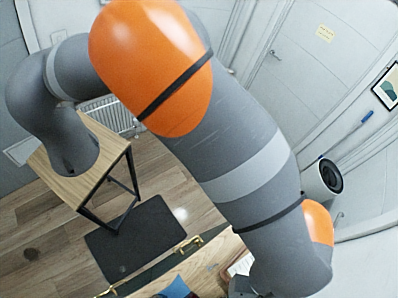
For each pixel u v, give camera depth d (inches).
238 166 7.03
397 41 21.24
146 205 57.23
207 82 5.84
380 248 10.58
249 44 60.45
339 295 10.28
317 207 9.74
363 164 36.54
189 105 5.98
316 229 8.54
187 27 5.63
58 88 9.67
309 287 6.65
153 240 51.67
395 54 23.55
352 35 32.68
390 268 7.66
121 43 4.90
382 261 9.11
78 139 21.02
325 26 37.81
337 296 10.37
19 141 35.34
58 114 17.16
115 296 22.11
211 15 48.48
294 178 7.47
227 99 6.28
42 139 16.35
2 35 16.17
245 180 7.12
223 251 22.22
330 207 35.09
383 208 17.62
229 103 6.34
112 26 4.74
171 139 7.07
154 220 55.21
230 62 71.32
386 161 26.08
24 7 15.63
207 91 5.92
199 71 5.64
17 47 20.36
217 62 6.24
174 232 54.63
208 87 5.89
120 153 27.60
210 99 6.04
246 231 7.65
